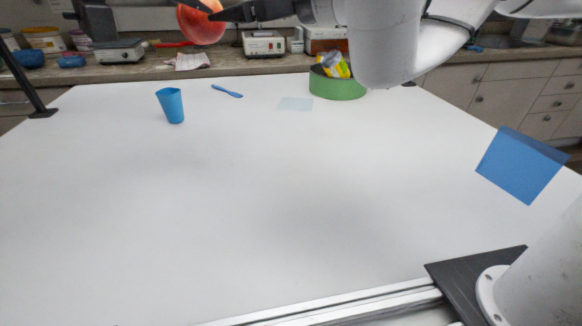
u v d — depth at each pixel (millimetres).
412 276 382
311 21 355
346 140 710
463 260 364
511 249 379
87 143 691
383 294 331
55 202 506
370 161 627
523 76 1705
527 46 1803
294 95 991
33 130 750
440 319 333
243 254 411
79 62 1224
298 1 333
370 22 239
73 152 654
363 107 898
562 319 239
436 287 343
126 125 778
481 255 370
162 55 1438
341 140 710
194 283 371
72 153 650
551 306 244
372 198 519
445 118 828
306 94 1000
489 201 514
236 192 532
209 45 1670
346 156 644
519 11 342
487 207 500
